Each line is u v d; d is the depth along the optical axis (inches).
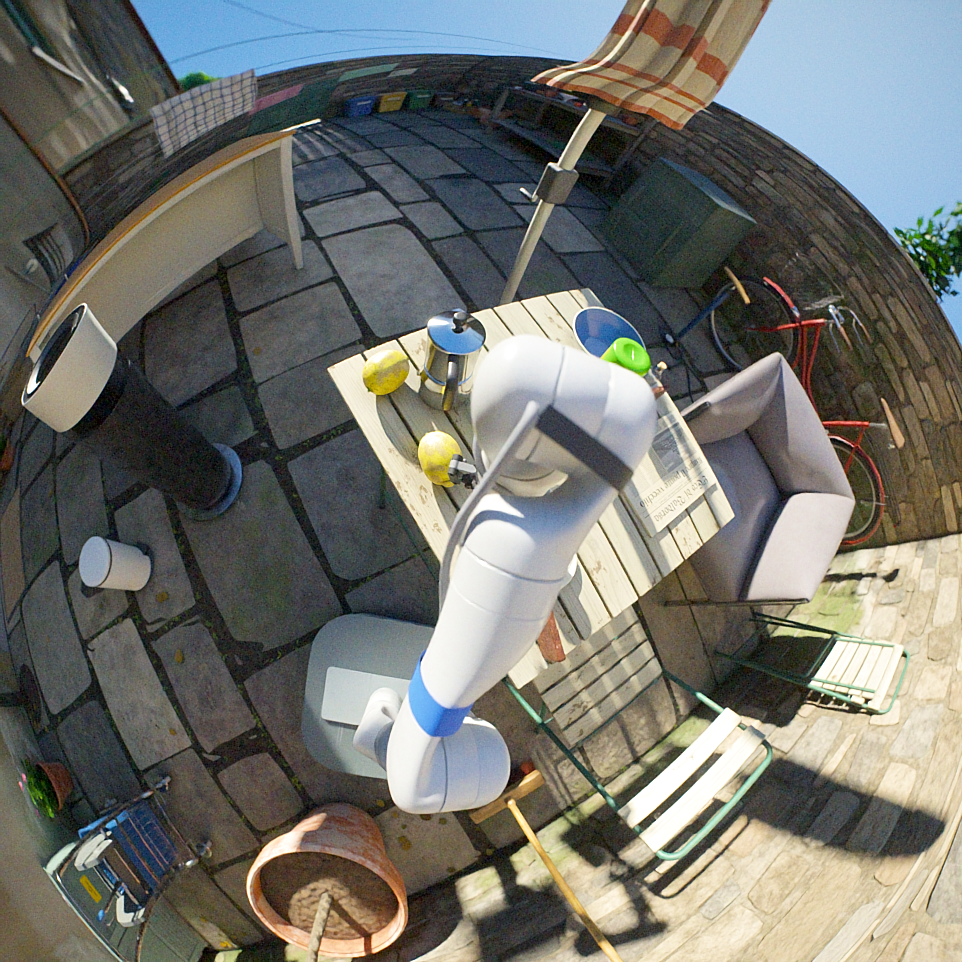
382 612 50.23
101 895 18.13
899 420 42.19
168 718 41.44
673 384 65.85
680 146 37.07
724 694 60.15
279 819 44.28
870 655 37.35
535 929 33.85
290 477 48.31
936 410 26.85
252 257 47.35
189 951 28.90
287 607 47.23
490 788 11.64
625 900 32.43
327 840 32.45
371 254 52.99
